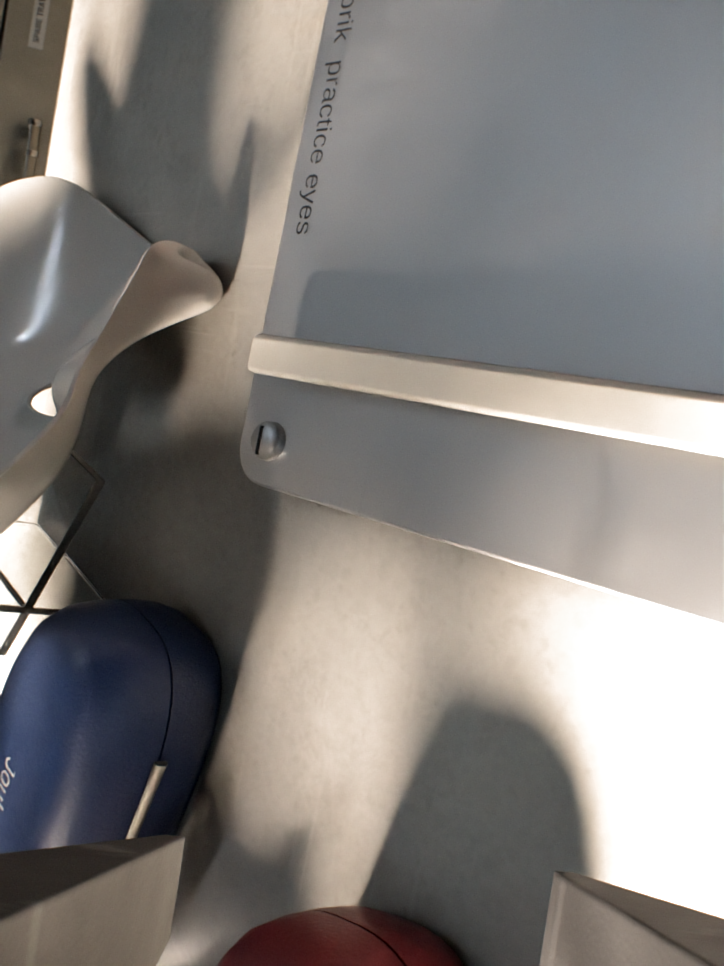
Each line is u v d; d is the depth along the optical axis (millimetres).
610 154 233
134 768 328
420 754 280
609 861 236
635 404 209
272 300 319
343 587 305
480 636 267
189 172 376
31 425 389
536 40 249
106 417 410
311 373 283
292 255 313
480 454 255
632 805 233
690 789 223
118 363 405
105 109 423
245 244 349
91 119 431
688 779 223
